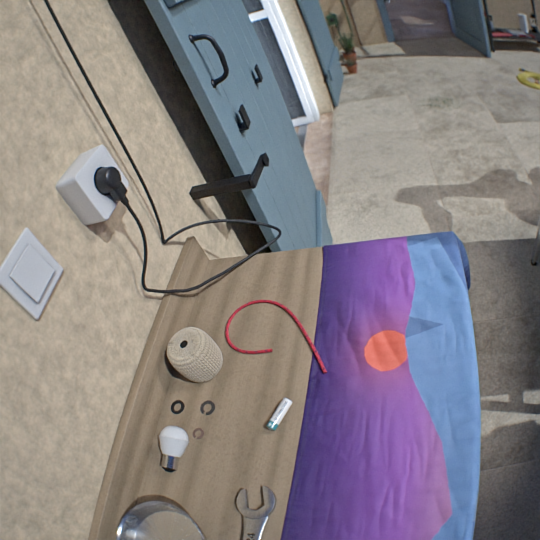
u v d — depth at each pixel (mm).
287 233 1026
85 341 471
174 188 720
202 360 541
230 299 682
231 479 452
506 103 2178
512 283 1333
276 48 2358
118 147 570
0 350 336
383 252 626
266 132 1008
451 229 1654
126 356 546
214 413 535
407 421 425
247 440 488
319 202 1570
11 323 358
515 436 937
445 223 1692
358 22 3596
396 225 1803
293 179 1229
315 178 2294
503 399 1052
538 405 962
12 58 347
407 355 488
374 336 529
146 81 644
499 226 1546
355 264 632
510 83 2353
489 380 1127
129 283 576
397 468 386
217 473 464
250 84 944
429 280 554
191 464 486
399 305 547
